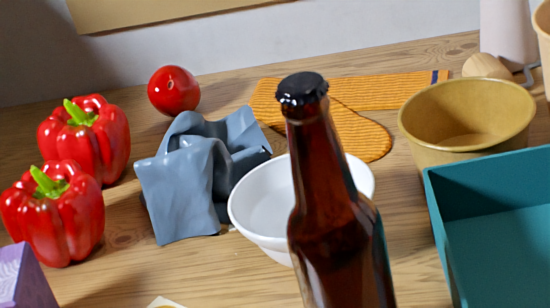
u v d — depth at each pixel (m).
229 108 0.972
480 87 0.793
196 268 0.755
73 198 0.757
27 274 0.679
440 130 0.814
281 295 0.704
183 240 0.791
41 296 0.699
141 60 1.050
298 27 1.013
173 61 1.048
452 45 0.981
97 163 0.858
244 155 0.836
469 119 0.812
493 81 0.784
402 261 0.706
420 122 0.798
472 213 0.724
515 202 0.719
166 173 0.775
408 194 0.776
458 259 0.688
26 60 1.059
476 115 0.808
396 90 0.918
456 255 0.693
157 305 0.724
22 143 1.008
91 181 0.774
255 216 0.739
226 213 0.795
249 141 0.866
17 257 0.685
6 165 0.974
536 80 0.885
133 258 0.785
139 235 0.812
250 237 0.681
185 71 0.950
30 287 0.679
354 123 0.883
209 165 0.771
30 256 0.696
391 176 0.804
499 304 0.640
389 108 0.897
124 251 0.797
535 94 0.864
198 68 1.052
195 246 0.780
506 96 0.780
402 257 0.710
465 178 0.704
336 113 0.905
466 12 0.991
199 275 0.746
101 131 0.847
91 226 0.773
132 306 0.732
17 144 1.008
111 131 0.853
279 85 0.496
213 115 0.967
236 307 0.704
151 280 0.755
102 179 0.878
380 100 0.909
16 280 0.660
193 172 0.768
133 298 0.740
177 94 0.935
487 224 0.715
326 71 0.994
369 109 0.904
